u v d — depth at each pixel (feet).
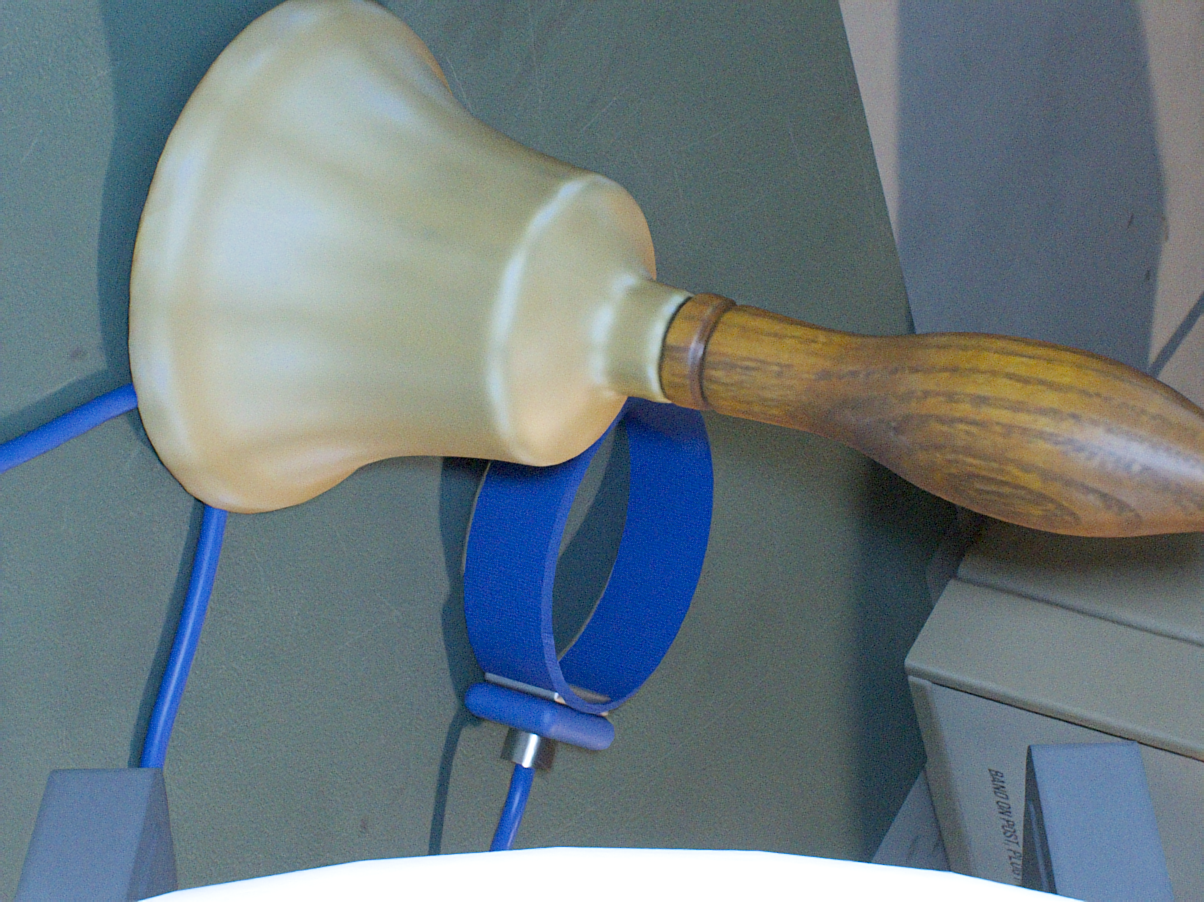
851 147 2.294
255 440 1.662
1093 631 2.569
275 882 0.313
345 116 1.635
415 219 1.607
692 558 2.111
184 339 1.617
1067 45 2.611
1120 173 2.775
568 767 2.149
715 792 2.350
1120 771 0.404
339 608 1.866
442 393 1.610
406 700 1.953
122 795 0.408
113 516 1.664
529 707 1.983
